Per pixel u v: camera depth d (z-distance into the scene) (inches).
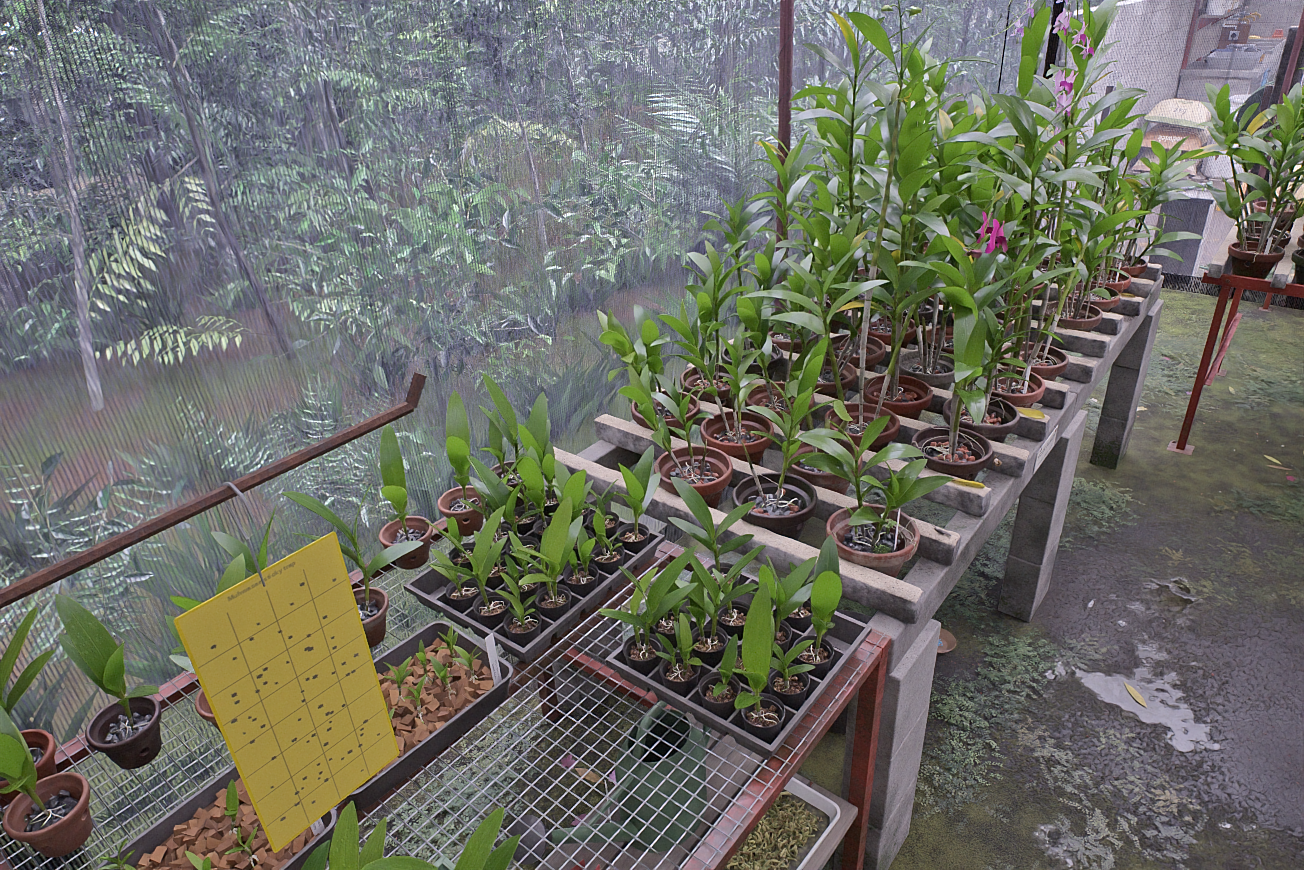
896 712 61.09
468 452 65.09
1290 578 104.91
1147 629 98.36
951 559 64.37
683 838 61.28
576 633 58.53
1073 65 190.87
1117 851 74.02
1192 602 102.01
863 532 64.73
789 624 55.45
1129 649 95.68
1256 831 74.89
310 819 21.91
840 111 90.99
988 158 103.97
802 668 49.08
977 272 68.71
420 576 61.61
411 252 71.25
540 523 66.24
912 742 67.59
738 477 74.99
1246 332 172.97
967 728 86.27
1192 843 74.26
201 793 45.10
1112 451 128.17
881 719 62.29
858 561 61.68
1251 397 147.10
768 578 52.32
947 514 120.71
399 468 61.74
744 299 78.43
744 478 74.57
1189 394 149.91
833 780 82.21
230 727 19.27
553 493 70.13
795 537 68.73
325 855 34.03
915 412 83.20
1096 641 97.08
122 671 47.44
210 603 18.07
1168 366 160.14
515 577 58.68
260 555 53.61
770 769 47.38
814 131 106.72
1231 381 153.62
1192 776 80.38
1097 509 120.16
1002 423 80.92
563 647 57.75
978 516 70.43
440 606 58.55
